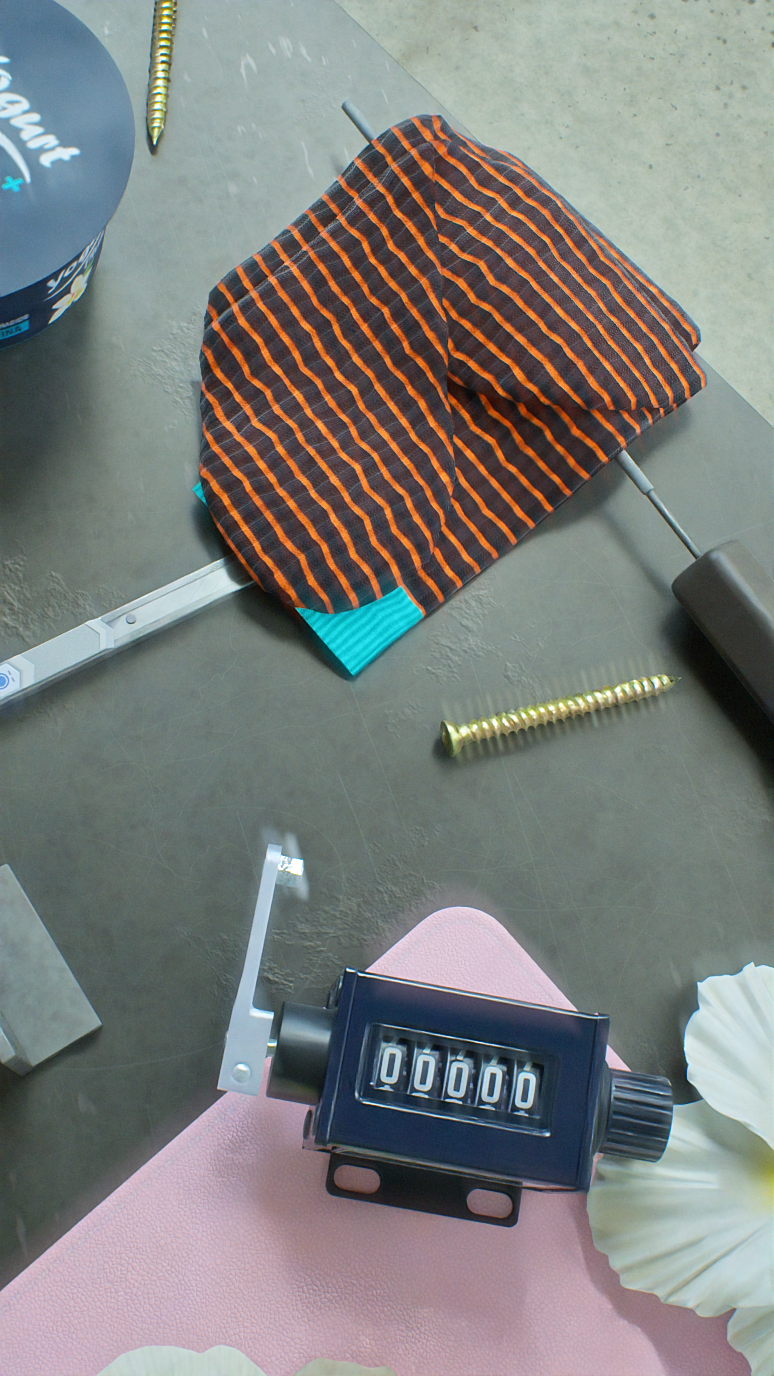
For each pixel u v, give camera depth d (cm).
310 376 46.9
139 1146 41.3
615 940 44.2
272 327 46.9
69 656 44.3
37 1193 40.7
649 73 151.1
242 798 44.3
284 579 45.0
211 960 42.9
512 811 45.0
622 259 49.9
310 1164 41.2
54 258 42.0
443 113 51.9
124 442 47.2
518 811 45.1
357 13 149.7
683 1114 41.2
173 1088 41.8
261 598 46.2
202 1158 41.0
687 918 44.6
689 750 46.1
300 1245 40.6
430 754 45.3
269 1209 40.8
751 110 151.1
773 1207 40.2
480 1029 38.3
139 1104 41.6
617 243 145.1
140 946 42.8
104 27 51.5
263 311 46.8
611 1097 38.8
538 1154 37.6
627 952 44.2
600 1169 41.3
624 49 151.7
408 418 46.8
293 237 48.4
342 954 43.3
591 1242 41.4
